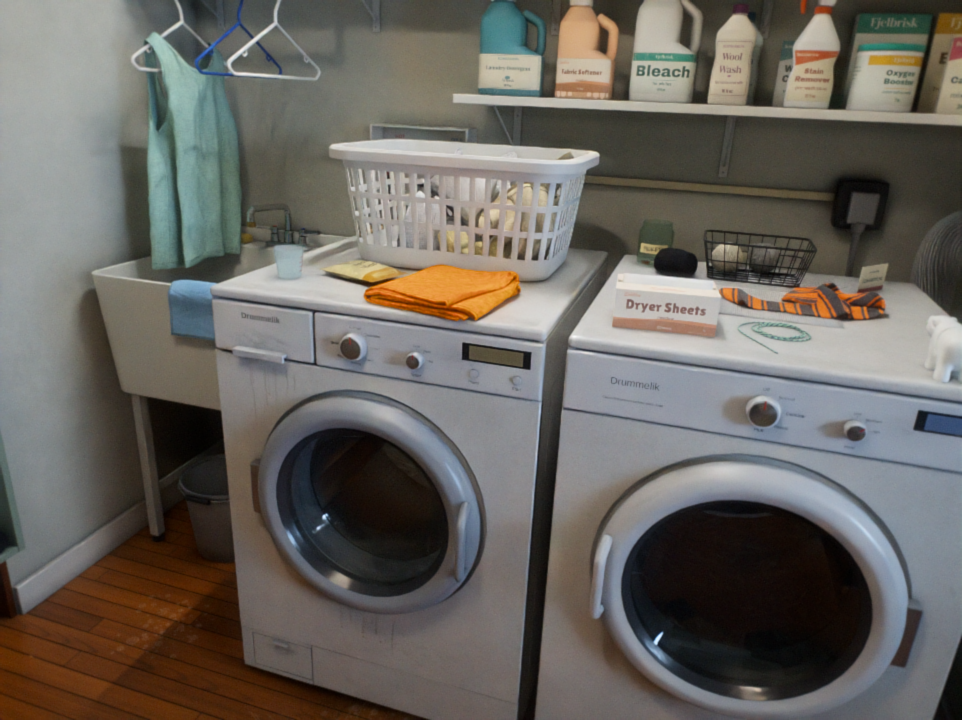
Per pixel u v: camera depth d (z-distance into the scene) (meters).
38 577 1.955
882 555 1.118
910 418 1.078
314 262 1.645
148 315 1.912
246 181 2.369
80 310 1.980
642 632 1.319
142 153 2.112
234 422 1.513
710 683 1.307
